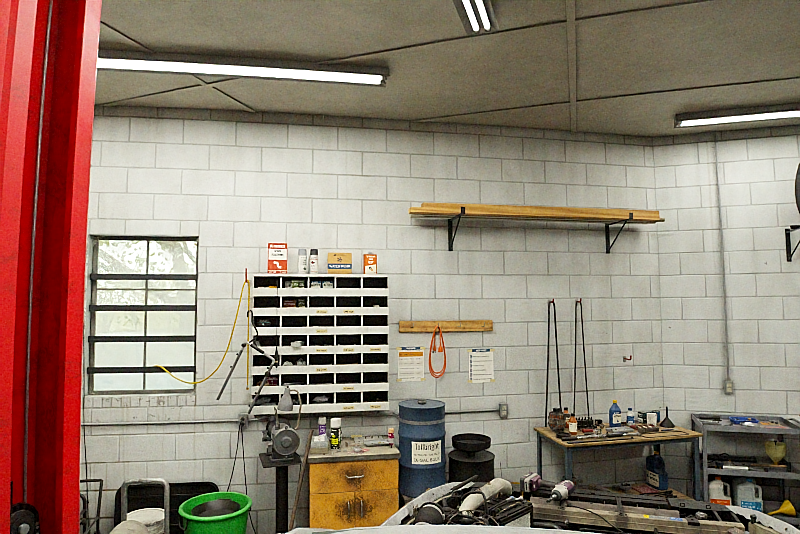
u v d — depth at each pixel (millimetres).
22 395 1505
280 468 3612
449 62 3281
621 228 4376
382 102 3948
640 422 4395
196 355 3897
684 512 2673
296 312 3857
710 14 2675
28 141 1546
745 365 4369
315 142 4187
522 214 4078
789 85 3548
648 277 4637
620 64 3287
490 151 4454
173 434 3820
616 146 4684
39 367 1550
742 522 2578
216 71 3218
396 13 2711
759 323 4357
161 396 3827
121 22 2748
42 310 1562
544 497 2903
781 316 4304
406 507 2368
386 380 4012
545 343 4407
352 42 3019
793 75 3385
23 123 1332
